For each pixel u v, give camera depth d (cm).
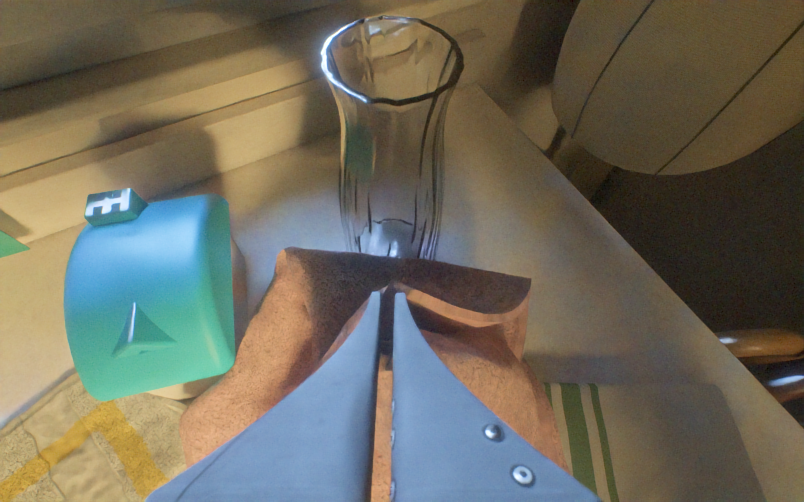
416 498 6.6
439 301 16.1
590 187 93.0
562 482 7.0
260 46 31.5
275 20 33.3
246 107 36.6
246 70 32.2
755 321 71.3
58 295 33.2
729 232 68.8
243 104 36.8
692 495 26.7
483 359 17.4
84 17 25.3
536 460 7.4
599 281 35.9
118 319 21.5
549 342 32.9
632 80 32.9
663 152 36.6
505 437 7.8
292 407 8.2
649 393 29.9
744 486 27.1
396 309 12.3
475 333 25.0
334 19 33.7
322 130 42.4
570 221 39.0
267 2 31.7
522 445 7.7
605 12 33.0
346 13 34.2
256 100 37.1
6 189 31.1
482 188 40.6
